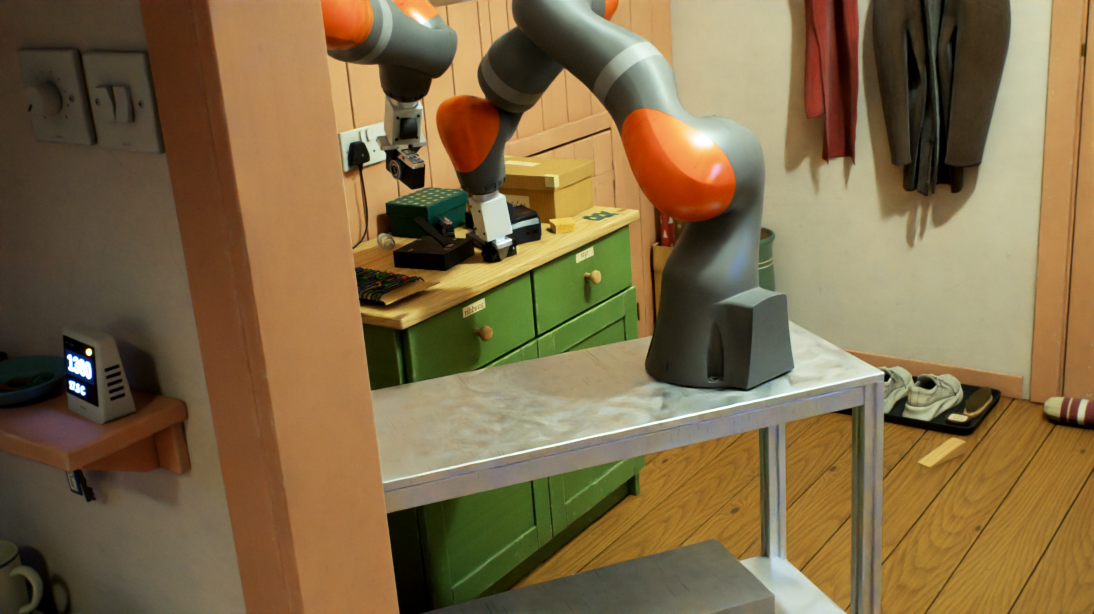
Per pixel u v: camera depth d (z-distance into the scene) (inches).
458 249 103.42
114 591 54.64
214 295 42.97
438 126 97.94
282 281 42.94
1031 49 130.10
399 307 93.34
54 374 49.41
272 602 46.70
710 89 153.41
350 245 45.48
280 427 43.76
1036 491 121.11
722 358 82.71
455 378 87.87
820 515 119.66
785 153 150.17
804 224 151.61
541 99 133.31
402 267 103.60
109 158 45.04
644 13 148.12
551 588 91.97
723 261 82.08
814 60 138.92
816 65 138.97
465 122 96.16
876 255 147.36
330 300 45.00
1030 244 136.40
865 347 151.92
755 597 88.80
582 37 83.51
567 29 83.62
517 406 82.16
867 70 141.07
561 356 90.55
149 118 42.35
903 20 131.67
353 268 45.77
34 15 45.02
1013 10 129.96
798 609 94.01
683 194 78.52
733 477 128.70
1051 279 135.55
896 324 148.59
